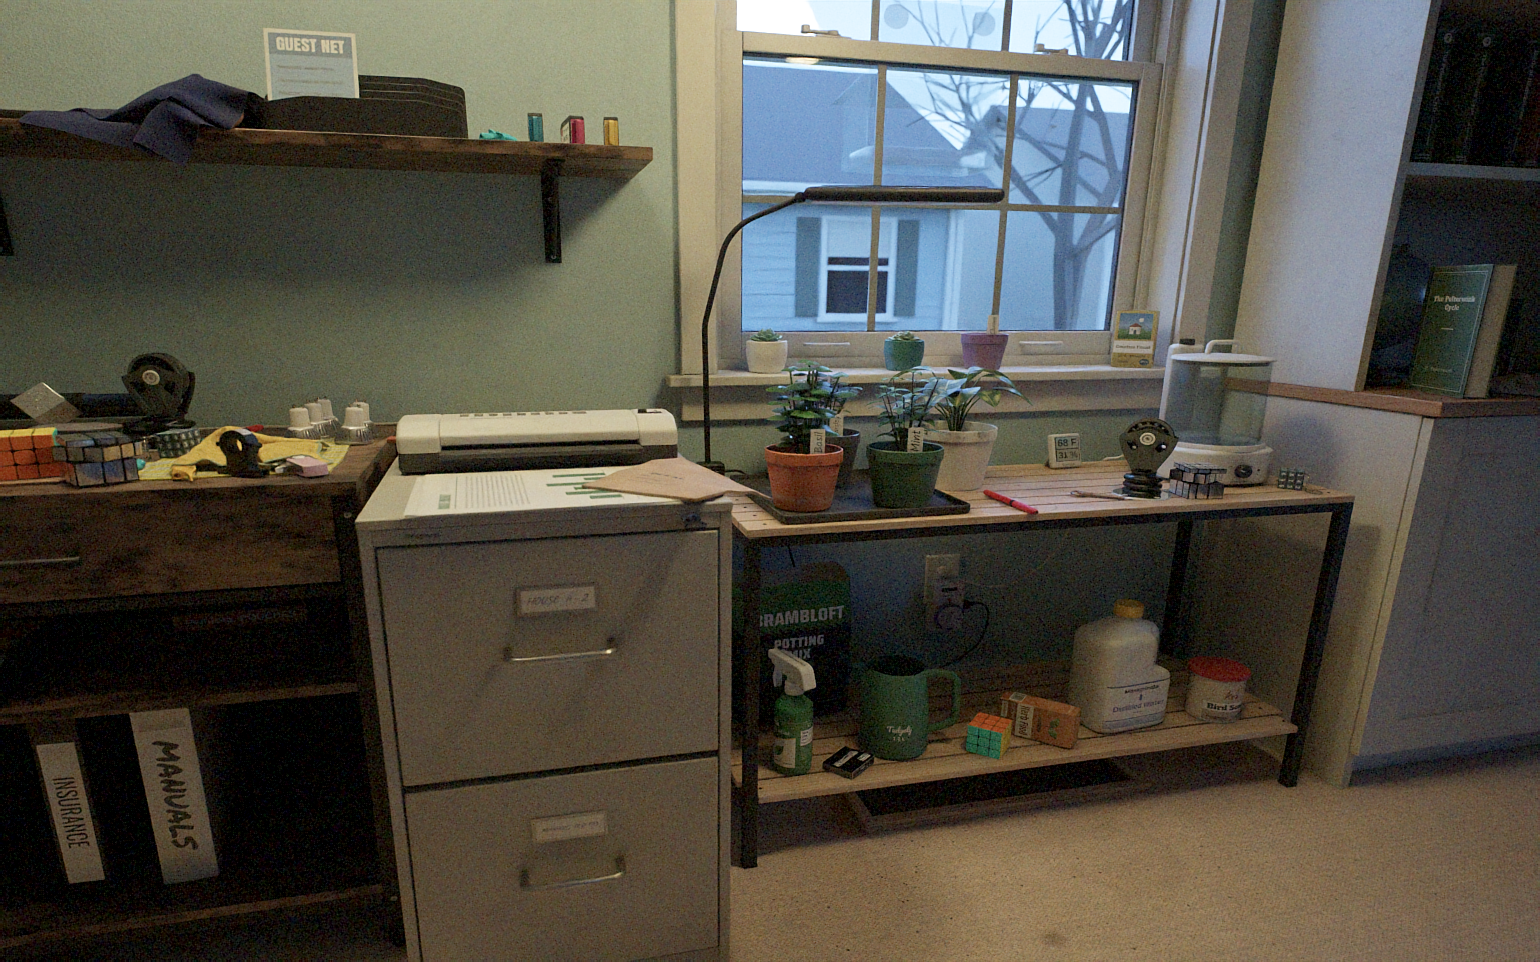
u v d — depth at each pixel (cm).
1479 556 151.2
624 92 139.8
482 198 139.1
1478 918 127.1
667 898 111.9
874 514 127.1
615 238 145.5
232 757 139.4
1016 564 181.6
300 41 118.5
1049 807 154.0
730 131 153.9
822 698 158.2
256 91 128.2
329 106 117.5
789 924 125.1
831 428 143.0
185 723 112.3
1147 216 176.3
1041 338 179.0
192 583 101.5
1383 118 143.7
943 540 176.0
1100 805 154.7
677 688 104.0
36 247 127.1
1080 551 184.5
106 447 95.7
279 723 151.4
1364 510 151.7
